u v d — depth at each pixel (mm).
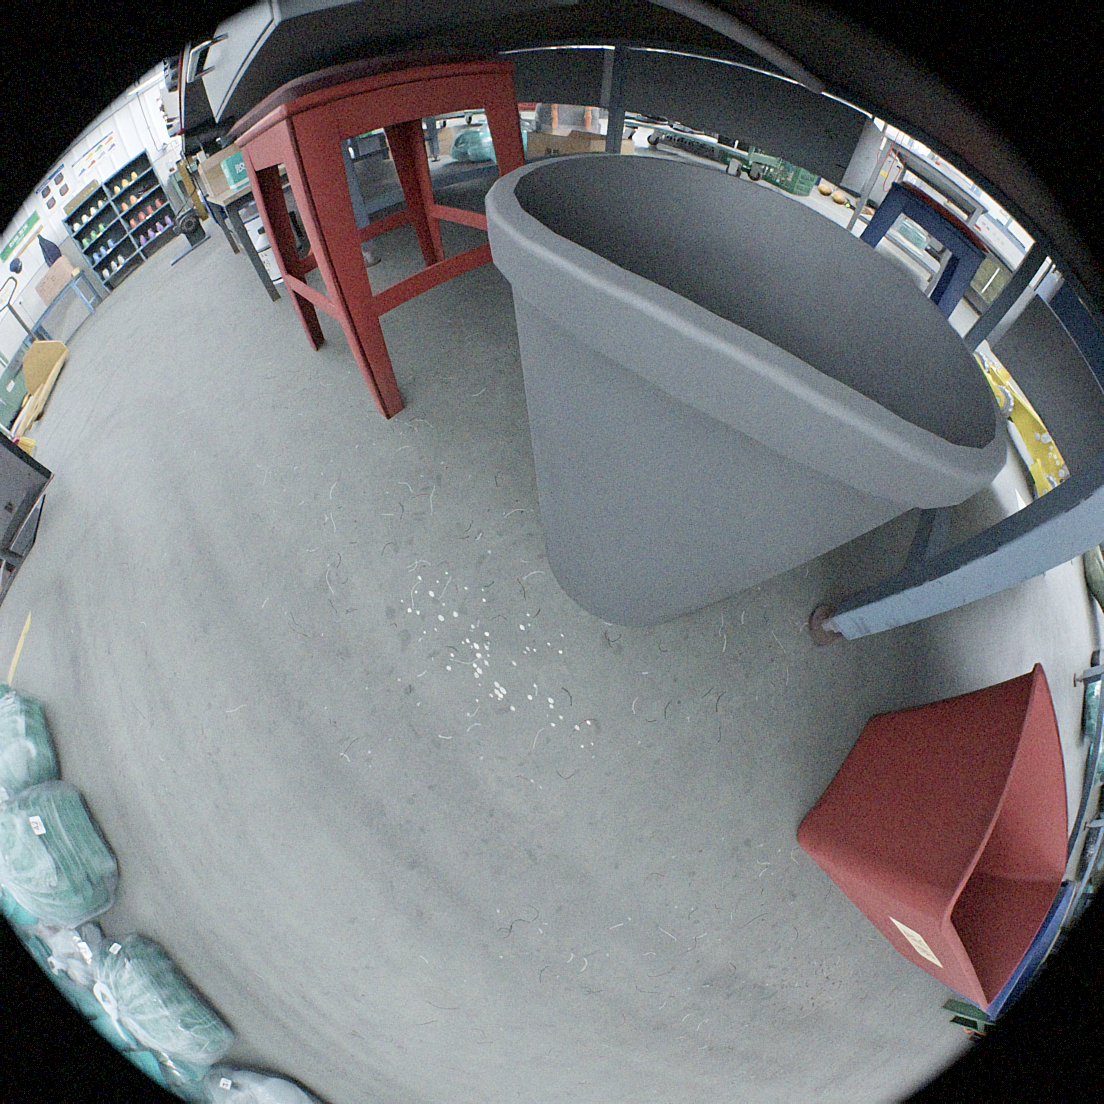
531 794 349
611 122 598
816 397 60
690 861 321
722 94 331
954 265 360
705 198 156
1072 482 68
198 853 287
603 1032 233
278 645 392
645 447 117
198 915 246
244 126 117
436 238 540
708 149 1391
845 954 240
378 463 473
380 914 293
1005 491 519
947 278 413
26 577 405
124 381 630
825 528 114
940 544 261
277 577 420
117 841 256
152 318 779
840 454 68
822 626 397
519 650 397
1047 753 112
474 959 278
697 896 305
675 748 364
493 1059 210
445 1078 184
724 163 1413
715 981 256
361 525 443
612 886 314
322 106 113
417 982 260
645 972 270
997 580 151
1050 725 112
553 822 339
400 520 445
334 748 357
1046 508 95
